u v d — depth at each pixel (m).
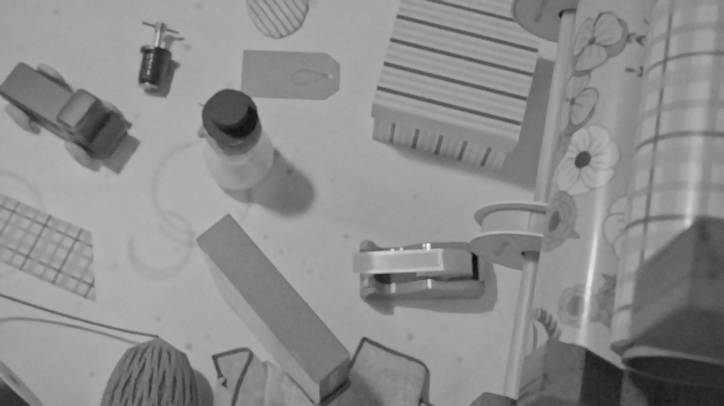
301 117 0.969
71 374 0.887
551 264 0.427
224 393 0.867
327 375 0.705
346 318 0.911
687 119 0.308
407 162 0.959
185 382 0.831
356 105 0.975
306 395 0.860
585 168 0.431
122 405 0.806
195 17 0.997
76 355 0.892
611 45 0.447
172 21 0.995
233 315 0.908
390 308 0.915
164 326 0.903
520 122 0.878
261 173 0.913
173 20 0.996
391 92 0.882
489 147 0.911
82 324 0.901
